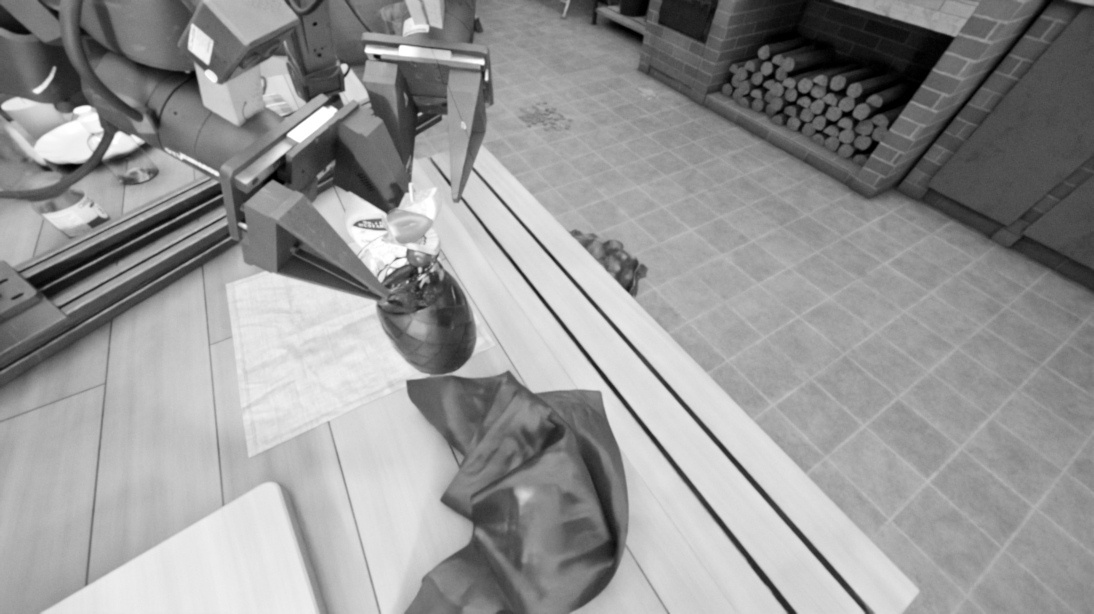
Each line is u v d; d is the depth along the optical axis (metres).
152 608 0.343
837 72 2.143
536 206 1.230
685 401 0.828
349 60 2.964
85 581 0.370
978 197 1.848
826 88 2.146
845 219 1.953
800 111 2.324
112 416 0.470
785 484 0.728
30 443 0.448
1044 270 1.758
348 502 0.418
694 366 0.881
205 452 0.447
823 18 2.515
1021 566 1.043
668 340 0.924
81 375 0.503
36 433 0.456
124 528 0.398
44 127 0.824
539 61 3.124
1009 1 1.436
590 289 1.018
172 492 0.420
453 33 0.331
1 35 0.204
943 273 1.730
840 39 2.482
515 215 1.214
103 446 0.448
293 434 0.461
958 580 1.020
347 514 0.411
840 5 2.417
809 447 1.229
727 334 1.495
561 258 1.087
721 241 1.827
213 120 0.244
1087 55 1.453
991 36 1.503
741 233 1.867
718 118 2.592
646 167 2.203
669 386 0.855
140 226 0.635
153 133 0.237
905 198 2.078
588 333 0.931
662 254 1.763
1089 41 1.438
